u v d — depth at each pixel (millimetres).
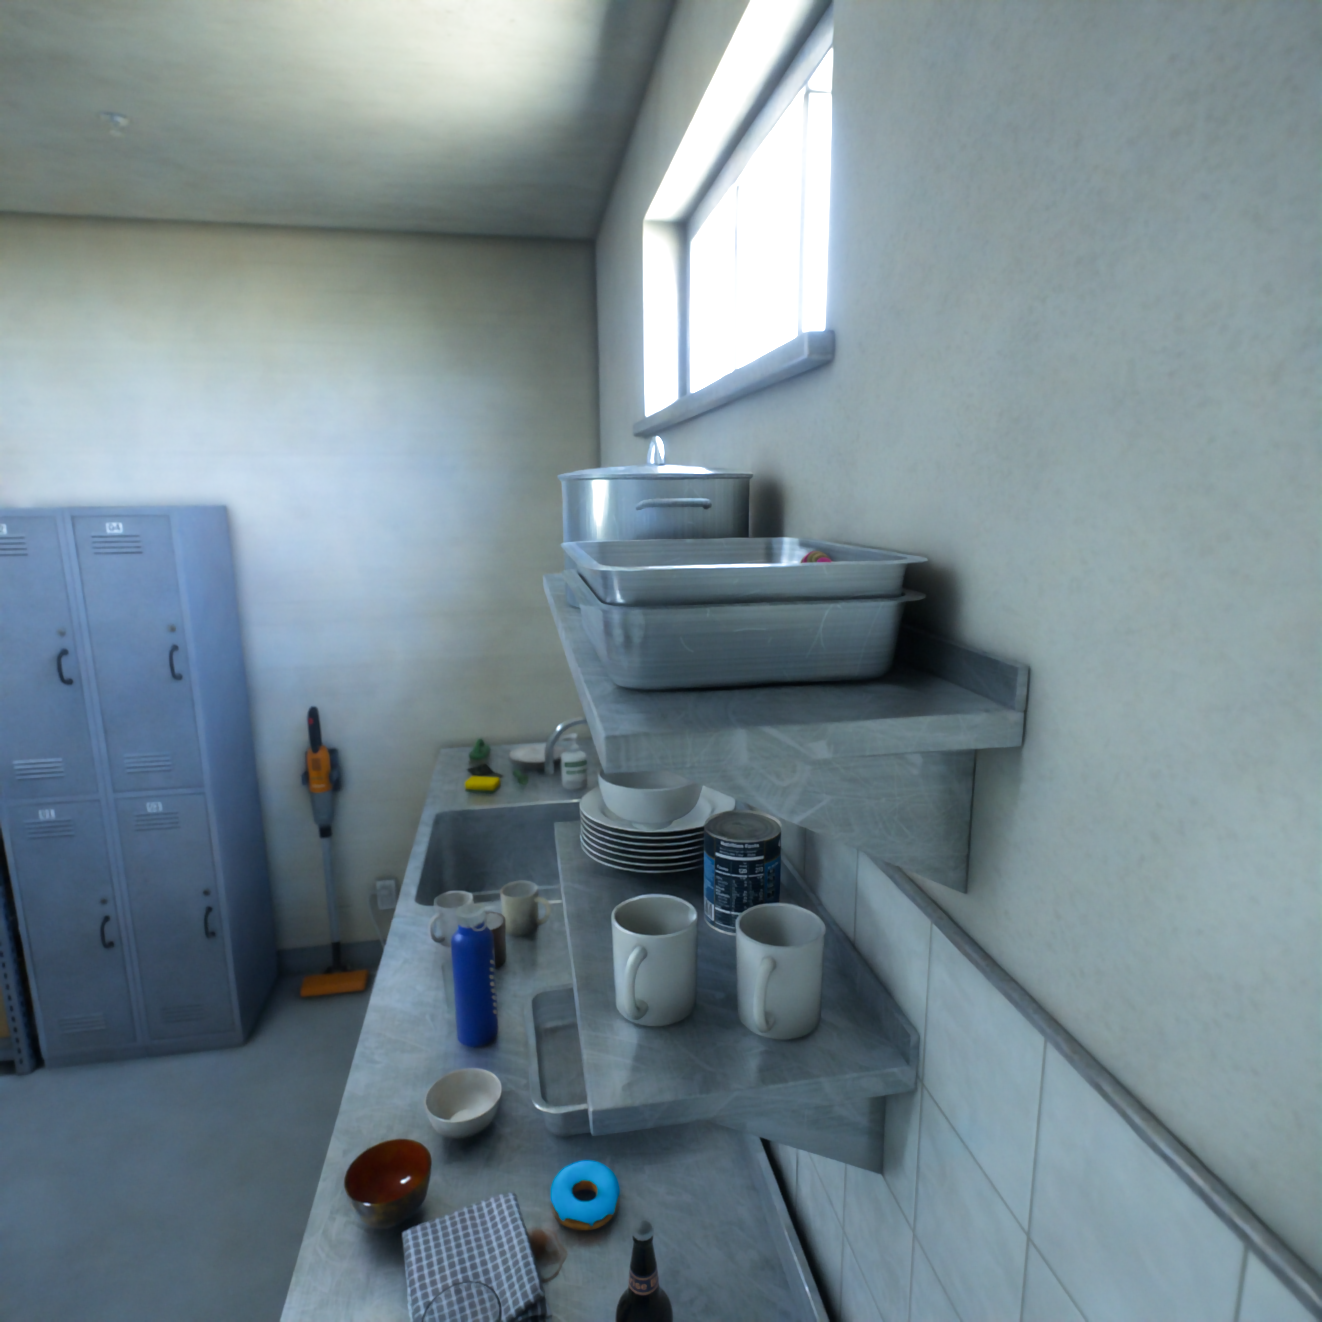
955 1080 654
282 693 3071
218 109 1928
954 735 546
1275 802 374
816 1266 1013
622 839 1047
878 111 729
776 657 616
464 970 1443
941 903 680
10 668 2483
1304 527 354
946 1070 668
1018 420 548
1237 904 396
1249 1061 394
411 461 2989
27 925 2639
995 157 561
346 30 1601
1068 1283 526
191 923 2728
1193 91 402
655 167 1763
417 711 3171
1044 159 511
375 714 3145
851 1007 798
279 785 3136
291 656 3050
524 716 3247
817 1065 719
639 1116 678
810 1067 716
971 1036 627
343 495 2972
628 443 2349
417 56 1697
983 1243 625
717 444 1343
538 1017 1521
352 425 2931
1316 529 349
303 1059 2785
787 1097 700
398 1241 1101
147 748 2596
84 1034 2739
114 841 2634
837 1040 751
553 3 1516
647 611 587
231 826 2819
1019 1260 579
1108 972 487
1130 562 454
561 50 1677
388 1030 1527
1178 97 410
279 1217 2185
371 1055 1460
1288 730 366
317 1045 2854
